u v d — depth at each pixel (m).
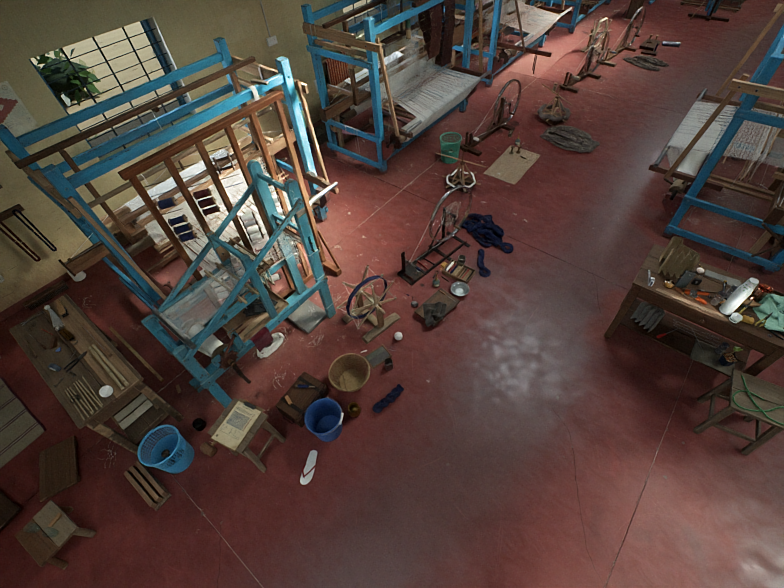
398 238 4.691
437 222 4.828
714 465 2.952
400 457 3.120
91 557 2.811
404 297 4.126
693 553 2.625
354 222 4.917
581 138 5.647
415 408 3.365
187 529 2.888
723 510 2.768
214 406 3.483
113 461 3.230
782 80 6.535
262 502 2.973
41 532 2.733
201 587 2.664
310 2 5.353
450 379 3.514
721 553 2.616
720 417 2.873
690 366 3.465
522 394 3.388
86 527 2.935
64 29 3.597
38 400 3.619
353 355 3.725
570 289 4.066
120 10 3.844
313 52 4.829
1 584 2.740
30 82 3.580
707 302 2.943
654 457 3.011
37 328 3.208
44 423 3.474
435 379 3.523
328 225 4.910
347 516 2.882
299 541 2.800
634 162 5.358
